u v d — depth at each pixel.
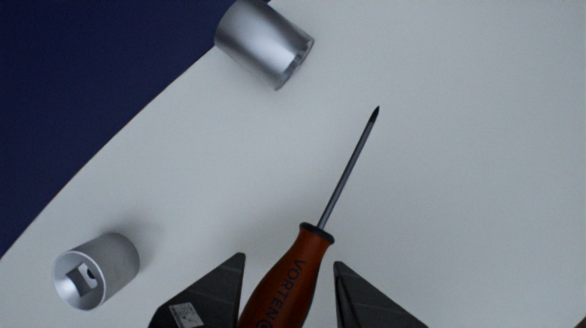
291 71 0.213
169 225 0.221
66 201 0.222
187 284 0.222
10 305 0.226
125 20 0.216
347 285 0.131
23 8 0.218
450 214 0.217
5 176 0.220
